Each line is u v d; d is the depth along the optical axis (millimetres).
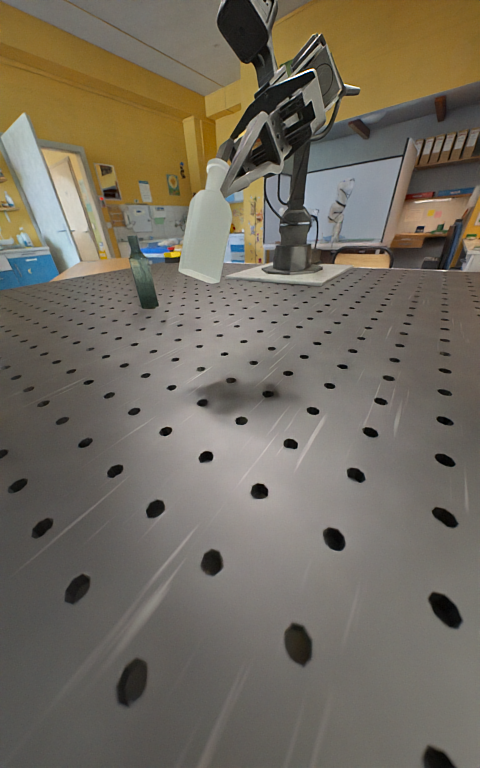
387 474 167
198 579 123
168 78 3657
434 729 83
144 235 4384
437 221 3341
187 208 4920
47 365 340
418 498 152
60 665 101
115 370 317
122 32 2769
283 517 146
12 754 84
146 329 444
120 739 85
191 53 3169
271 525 143
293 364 304
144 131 3879
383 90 2500
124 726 87
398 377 267
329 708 88
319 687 92
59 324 499
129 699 99
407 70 2350
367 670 95
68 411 247
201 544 136
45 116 2966
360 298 540
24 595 121
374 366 289
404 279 678
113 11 2502
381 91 2511
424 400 231
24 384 299
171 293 689
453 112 2848
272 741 83
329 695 91
